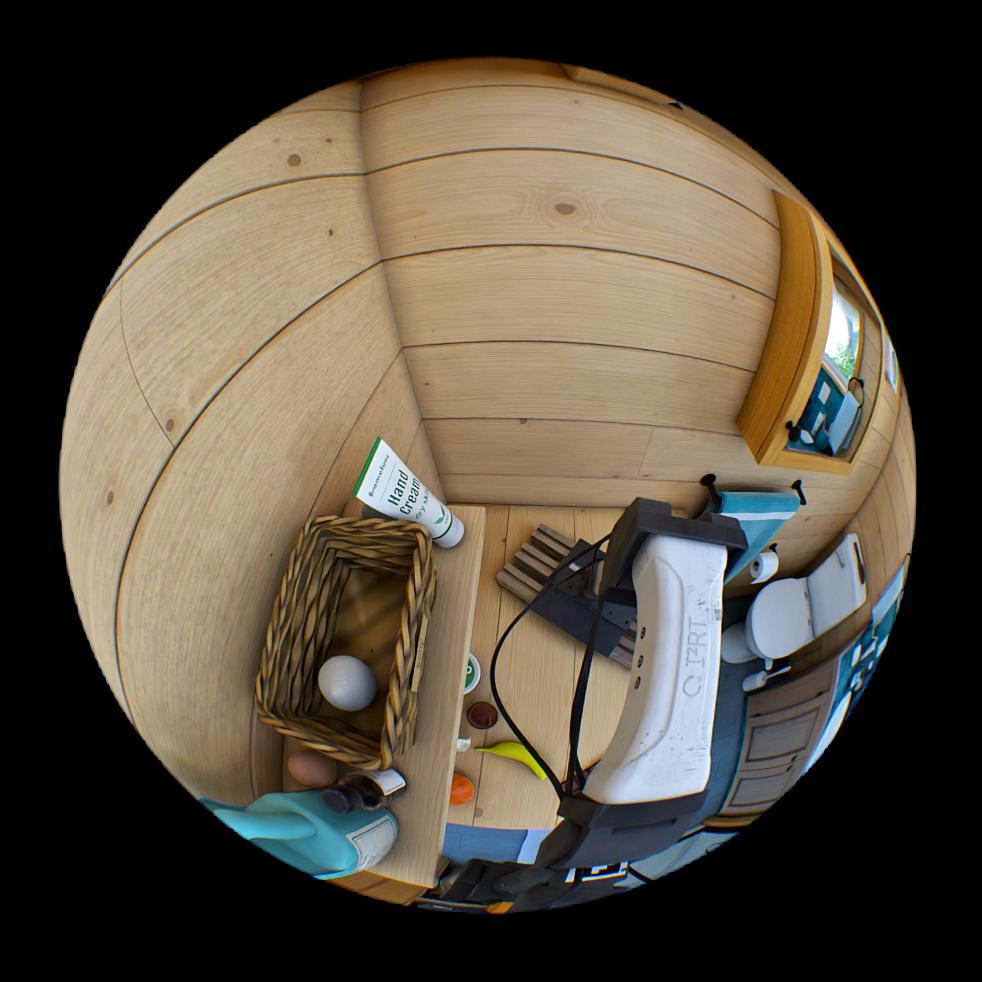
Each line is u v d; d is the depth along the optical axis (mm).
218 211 80
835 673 299
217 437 169
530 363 513
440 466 745
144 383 89
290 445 261
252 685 175
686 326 400
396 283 412
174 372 116
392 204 303
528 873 64
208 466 162
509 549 749
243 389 191
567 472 714
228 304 149
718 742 840
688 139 104
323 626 246
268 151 67
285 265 198
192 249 81
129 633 59
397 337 482
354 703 180
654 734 104
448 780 175
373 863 67
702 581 160
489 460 712
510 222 326
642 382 505
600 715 484
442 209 314
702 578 161
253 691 173
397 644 183
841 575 623
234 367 176
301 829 53
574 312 428
